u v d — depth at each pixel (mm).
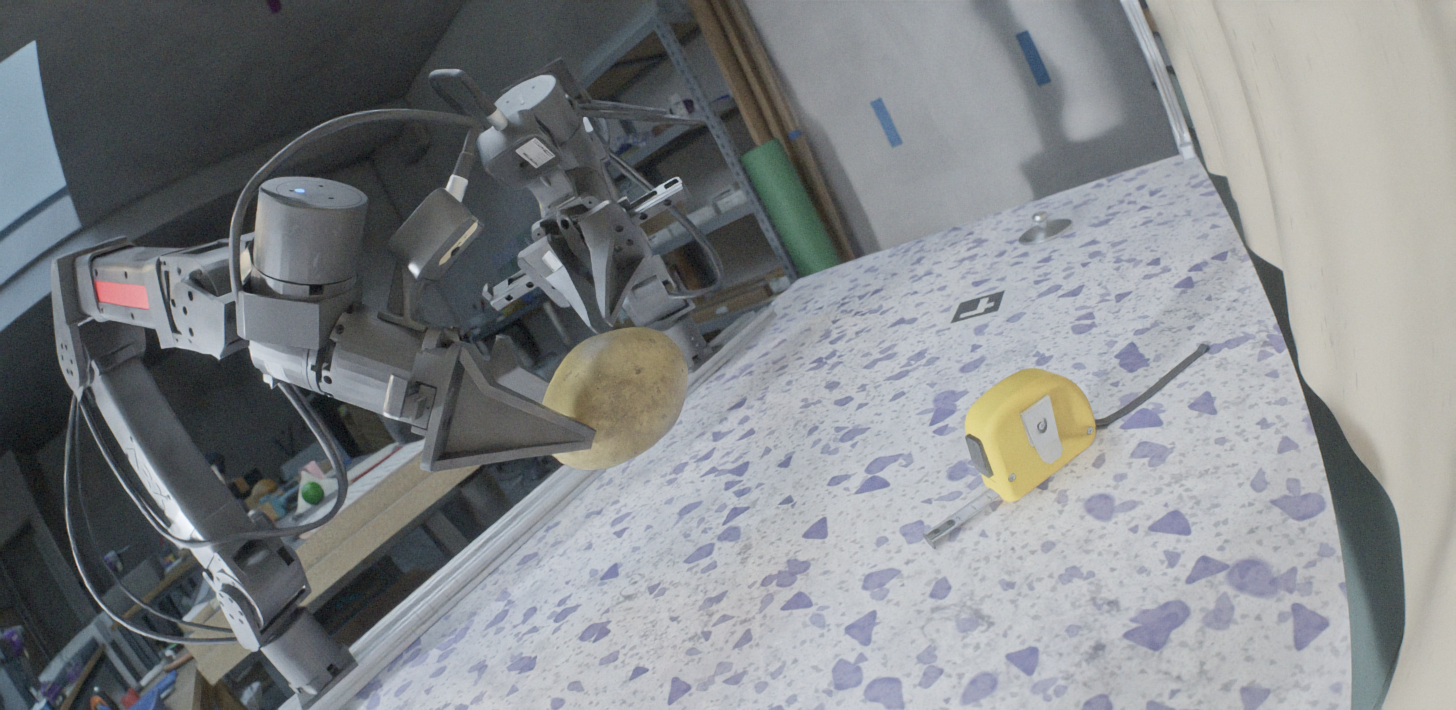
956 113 1936
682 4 2259
